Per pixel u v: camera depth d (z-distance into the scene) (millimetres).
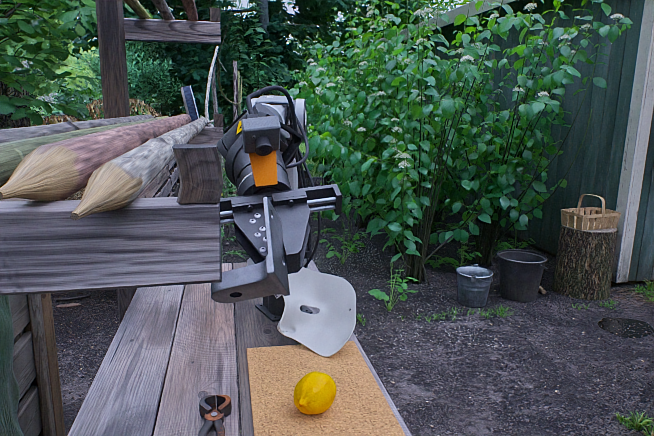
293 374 800
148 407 713
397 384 2191
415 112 3074
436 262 3926
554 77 2881
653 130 3227
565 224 3256
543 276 3634
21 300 1216
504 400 2081
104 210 218
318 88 3641
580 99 3714
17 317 1190
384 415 697
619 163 3364
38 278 260
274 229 449
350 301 909
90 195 205
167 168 4381
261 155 503
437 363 2375
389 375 2260
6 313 1103
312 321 913
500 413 1995
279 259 441
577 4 3722
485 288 3018
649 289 3377
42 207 256
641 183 3265
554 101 2839
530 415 1982
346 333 878
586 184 3676
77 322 2760
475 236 3874
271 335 941
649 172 3286
